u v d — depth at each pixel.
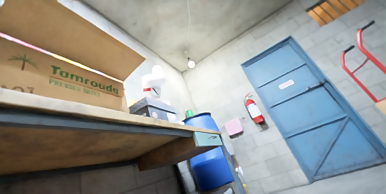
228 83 2.936
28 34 0.483
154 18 2.192
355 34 2.177
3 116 0.309
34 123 0.346
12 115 0.321
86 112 0.441
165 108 0.879
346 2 3.006
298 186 2.133
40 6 0.448
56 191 0.797
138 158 1.183
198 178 1.705
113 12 1.952
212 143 1.182
